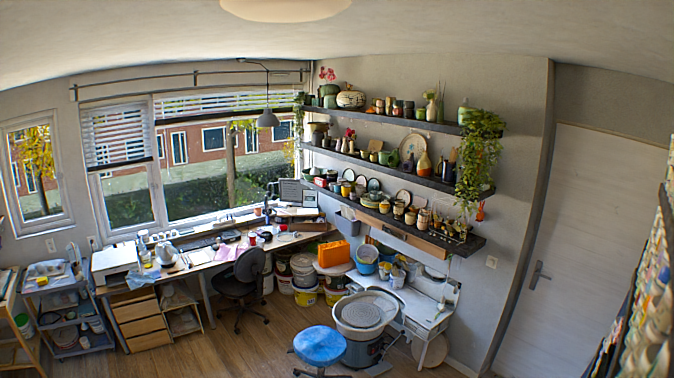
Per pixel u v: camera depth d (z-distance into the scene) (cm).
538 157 161.6
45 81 177.4
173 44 144.0
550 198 172.8
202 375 217.6
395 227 232.5
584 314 155.5
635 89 116.7
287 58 291.4
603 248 144.9
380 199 260.3
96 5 55.2
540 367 182.4
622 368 42.2
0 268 168.2
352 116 246.9
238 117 300.1
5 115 156.9
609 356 71.5
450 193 187.6
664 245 51.4
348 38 160.3
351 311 239.3
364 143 280.3
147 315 226.5
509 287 187.4
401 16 100.1
